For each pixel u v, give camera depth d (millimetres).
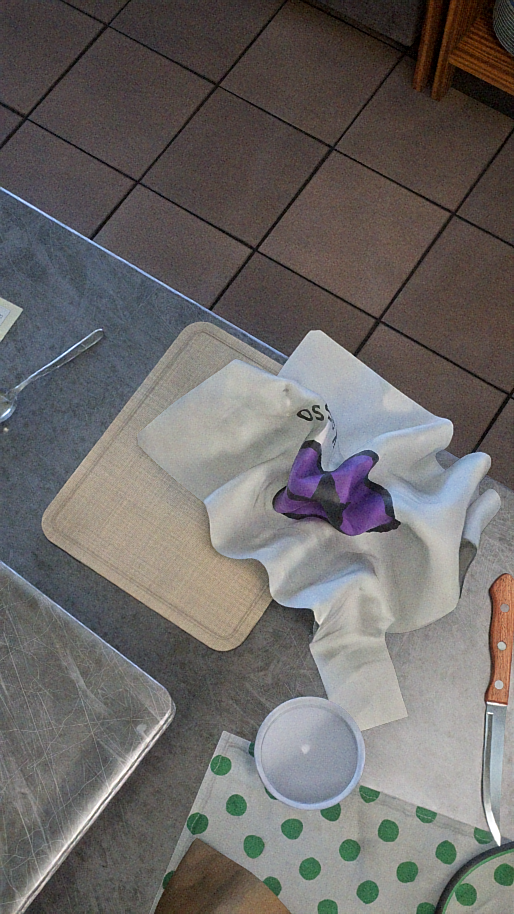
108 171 2063
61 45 2163
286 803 796
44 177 2060
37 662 814
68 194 2047
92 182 2055
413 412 939
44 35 2172
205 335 992
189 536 928
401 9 1951
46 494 947
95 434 965
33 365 989
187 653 899
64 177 2060
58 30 2176
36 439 964
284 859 843
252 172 2060
